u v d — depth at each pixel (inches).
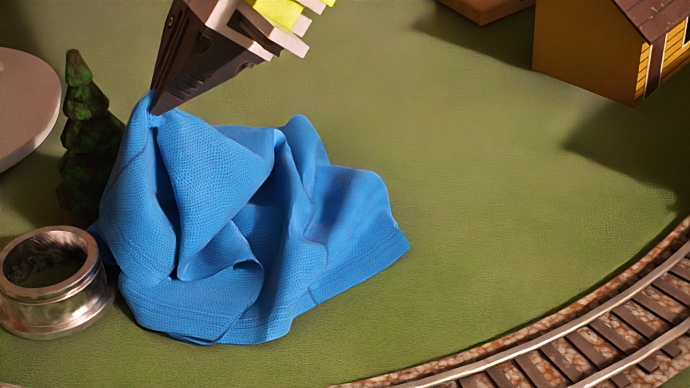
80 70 23.32
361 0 34.05
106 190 23.30
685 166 25.93
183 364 21.84
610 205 24.94
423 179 26.26
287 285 22.25
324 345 21.98
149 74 31.29
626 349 20.91
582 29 27.99
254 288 22.95
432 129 27.97
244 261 23.63
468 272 23.44
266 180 25.56
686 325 21.04
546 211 24.93
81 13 34.72
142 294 22.94
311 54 31.54
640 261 23.02
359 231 24.58
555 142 27.11
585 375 20.55
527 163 26.48
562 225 24.49
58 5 35.31
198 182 22.98
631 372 20.53
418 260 23.88
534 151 26.86
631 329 21.43
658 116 27.70
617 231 24.18
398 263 23.85
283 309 22.09
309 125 26.26
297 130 25.96
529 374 20.57
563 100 28.62
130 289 23.02
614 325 21.56
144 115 22.16
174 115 22.67
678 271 22.57
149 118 22.38
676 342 21.07
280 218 24.00
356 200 24.20
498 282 23.12
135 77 31.20
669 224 24.25
